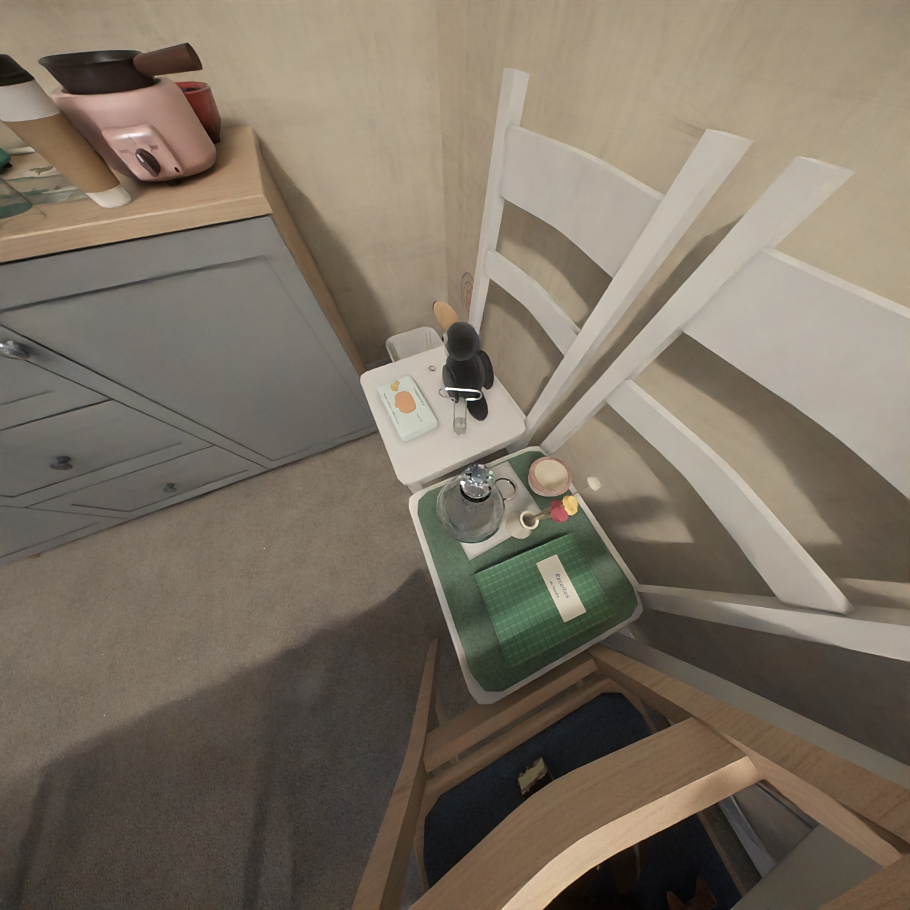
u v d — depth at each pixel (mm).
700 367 306
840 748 202
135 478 687
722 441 314
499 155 383
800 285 185
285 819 596
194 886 553
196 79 452
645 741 208
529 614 373
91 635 766
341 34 471
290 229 514
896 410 173
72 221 310
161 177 340
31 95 252
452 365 505
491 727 358
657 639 590
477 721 369
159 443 628
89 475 619
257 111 503
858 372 181
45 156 279
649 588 417
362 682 711
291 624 775
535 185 364
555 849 159
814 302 183
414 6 477
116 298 379
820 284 178
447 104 566
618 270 289
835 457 233
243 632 767
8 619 786
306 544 884
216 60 445
